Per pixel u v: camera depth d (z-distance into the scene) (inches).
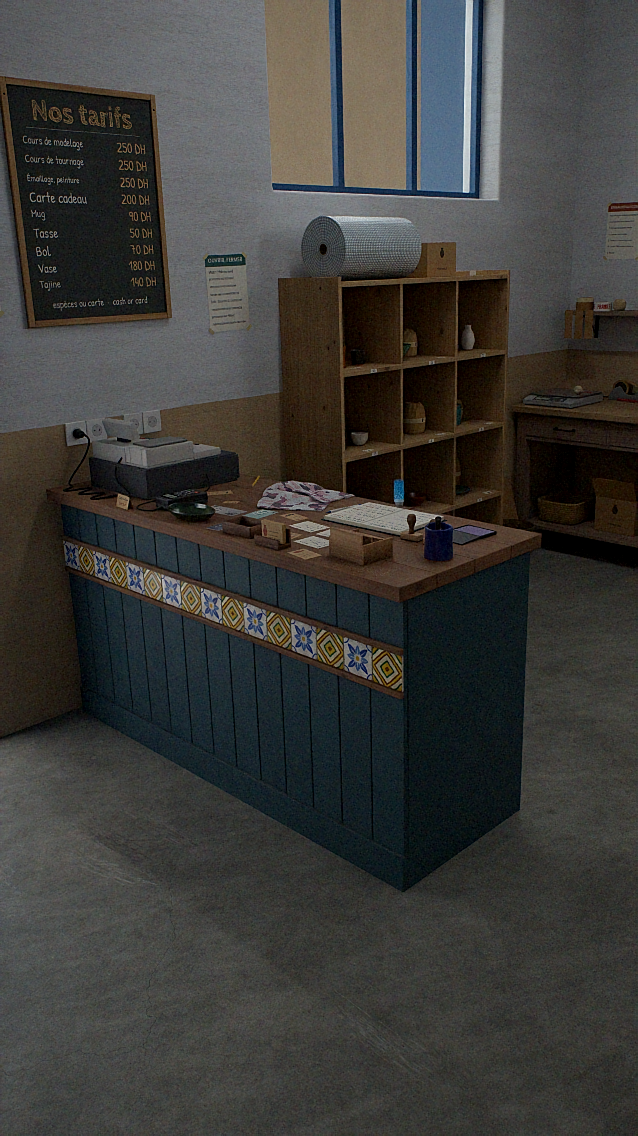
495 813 112.54
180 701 125.70
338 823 107.24
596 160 210.06
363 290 166.24
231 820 116.21
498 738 109.58
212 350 152.01
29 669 139.98
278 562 101.65
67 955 94.14
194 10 137.66
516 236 202.97
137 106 133.82
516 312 208.49
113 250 135.61
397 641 93.75
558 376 225.65
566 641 167.43
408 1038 82.84
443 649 98.15
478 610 101.33
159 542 120.13
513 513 216.01
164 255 141.40
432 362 169.56
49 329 131.52
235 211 149.80
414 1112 75.66
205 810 118.52
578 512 215.82
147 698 131.75
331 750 105.32
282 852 109.57
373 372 159.15
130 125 133.64
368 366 162.36
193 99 140.44
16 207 124.13
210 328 150.78
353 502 122.29
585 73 207.22
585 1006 85.81
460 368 193.24
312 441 162.08
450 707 101.23
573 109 208.38
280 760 112.70
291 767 111.46
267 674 110.45
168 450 127.73
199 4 138.04
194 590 116.59
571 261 219.77
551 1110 75.49
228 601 112.04
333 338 152.82
